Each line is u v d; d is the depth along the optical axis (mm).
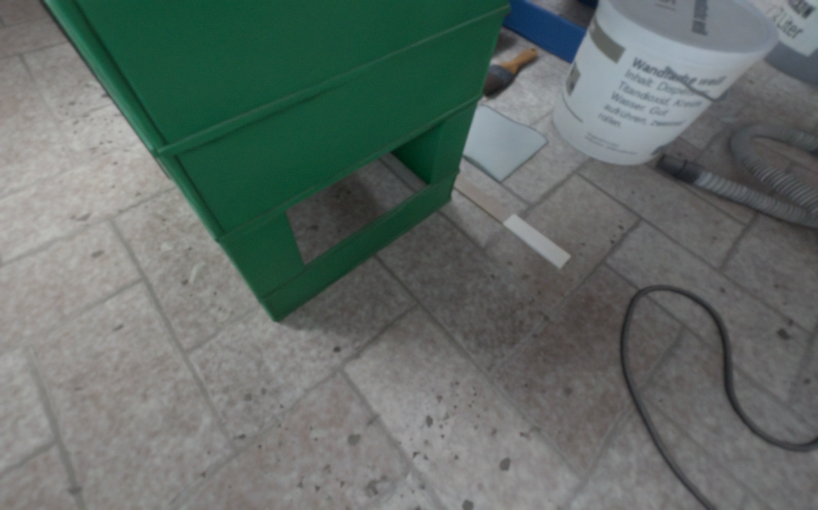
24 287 405
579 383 388
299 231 473
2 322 382
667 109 488
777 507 337
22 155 512
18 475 311
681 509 331
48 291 404
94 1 127
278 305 377
